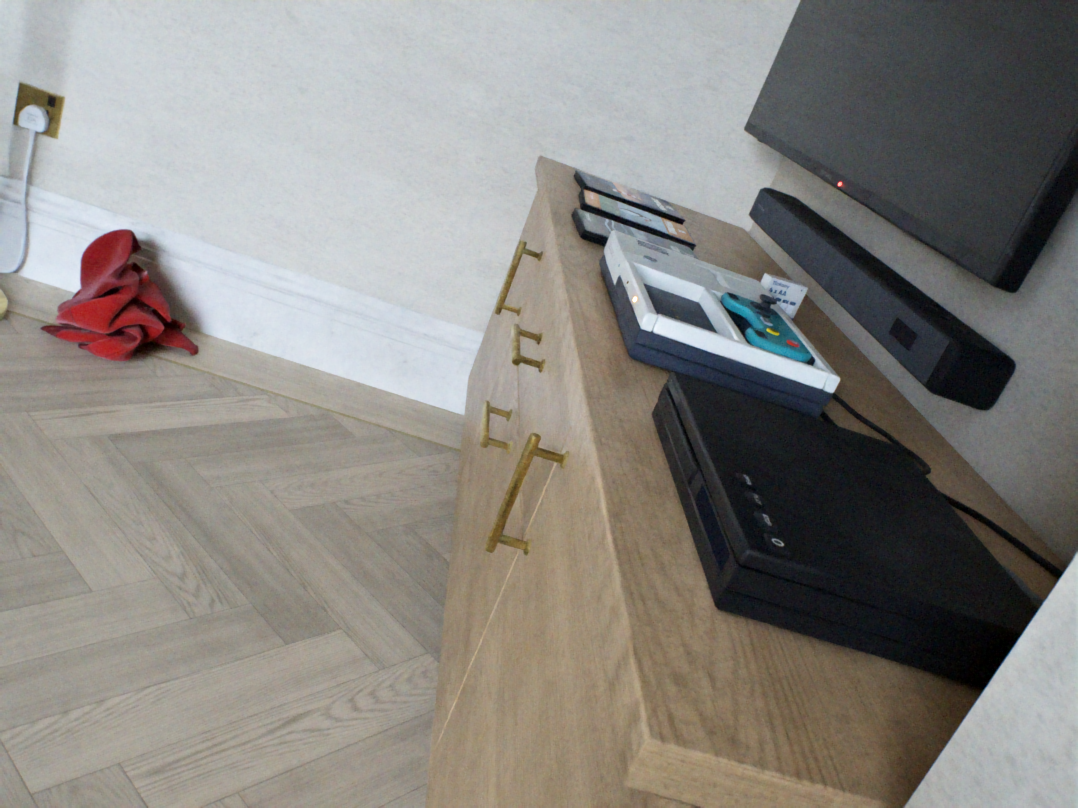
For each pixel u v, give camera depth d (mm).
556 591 757
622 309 1006
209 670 1196
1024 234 823
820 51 1459
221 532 1455
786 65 1599
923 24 1139
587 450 719
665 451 728
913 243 1317
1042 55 876
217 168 1937
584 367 857
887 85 1183
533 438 862
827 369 937
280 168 1939
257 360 2025
